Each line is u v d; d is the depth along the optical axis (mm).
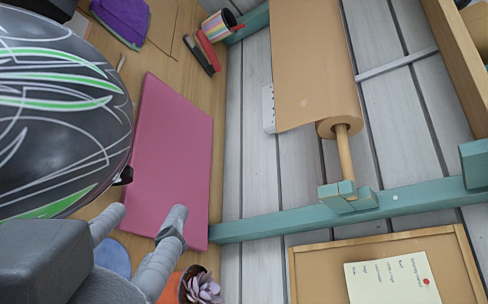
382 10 843
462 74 501
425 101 682
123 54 725
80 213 542
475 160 426
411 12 789
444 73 682
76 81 299
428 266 551
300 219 672
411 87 712
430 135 649
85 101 303
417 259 565
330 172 745
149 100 737
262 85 995
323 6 727
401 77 736
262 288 728
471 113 535
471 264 516
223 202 898
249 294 740
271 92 909
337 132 612
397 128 694
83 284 118
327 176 746
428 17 703
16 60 265
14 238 104
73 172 304
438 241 558
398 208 572
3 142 254
